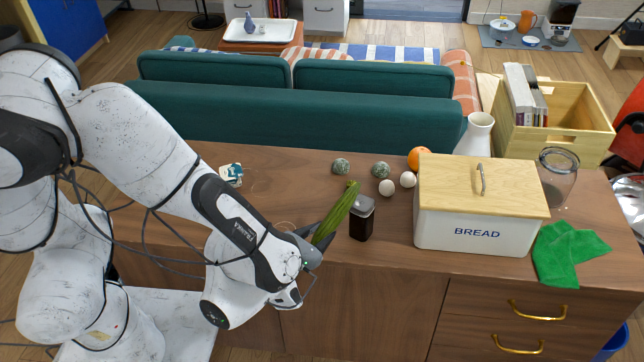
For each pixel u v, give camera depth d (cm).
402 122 164.9
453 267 107.9
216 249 75.7
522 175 107.7
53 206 64.4
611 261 108.8
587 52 344.4
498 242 106.4
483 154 120.0
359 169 133.9
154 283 130.1
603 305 110.1
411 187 128.1
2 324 181.8
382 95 170.5
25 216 60.9
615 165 242.7
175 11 407.4
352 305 124.8
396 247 112.4
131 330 87.2
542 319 109.6
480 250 109.2
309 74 176.3
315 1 346.9
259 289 80.0
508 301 113.5
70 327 67.3
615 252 110.7
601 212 120.5
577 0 341.2
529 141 167.8
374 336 135.5
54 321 65.7
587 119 182.2
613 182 173.2
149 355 94.1
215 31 376.7
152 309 106.8
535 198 102.1
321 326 135.3
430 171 109.0
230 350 173.0
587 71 323.7
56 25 302.2
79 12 323.5
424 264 108.6
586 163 171.5
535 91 167.2
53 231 64.5
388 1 420.0
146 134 56.6
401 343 136.4
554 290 108.4
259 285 71.9
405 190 127.2
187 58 180.0
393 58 338.9
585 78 316.7
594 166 172.0
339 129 170.6
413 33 370.8
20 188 59.0
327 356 148.9
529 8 369.2
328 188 128.1
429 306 120.2
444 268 107.7
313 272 116.0
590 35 365.3
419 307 121.2
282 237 72.4
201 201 61.1
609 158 245.8
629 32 307.7
